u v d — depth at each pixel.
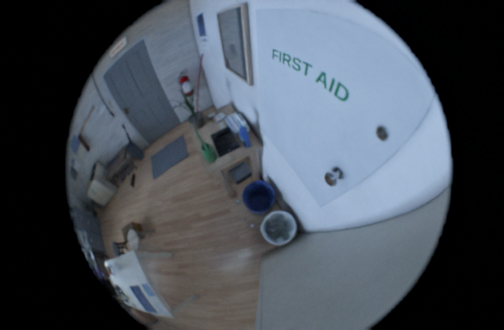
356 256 0.264
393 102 0.081
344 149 0.213
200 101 2.209
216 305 1.046
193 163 1.933
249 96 0.838
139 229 1.413
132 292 0.397
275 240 1.320
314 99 0.215
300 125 0.301
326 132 0.236
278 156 0.948
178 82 1.623
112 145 1.411
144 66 0.961
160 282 1.101
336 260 0.337
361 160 0.184
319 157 0.297
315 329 0.078
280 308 0.225
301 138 0.326
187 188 1.770
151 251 1.332
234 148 1.041
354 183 0.222
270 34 0.176
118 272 0.476
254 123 1.034
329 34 0.091
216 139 1.085
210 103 2.378
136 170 1.936
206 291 1.150
